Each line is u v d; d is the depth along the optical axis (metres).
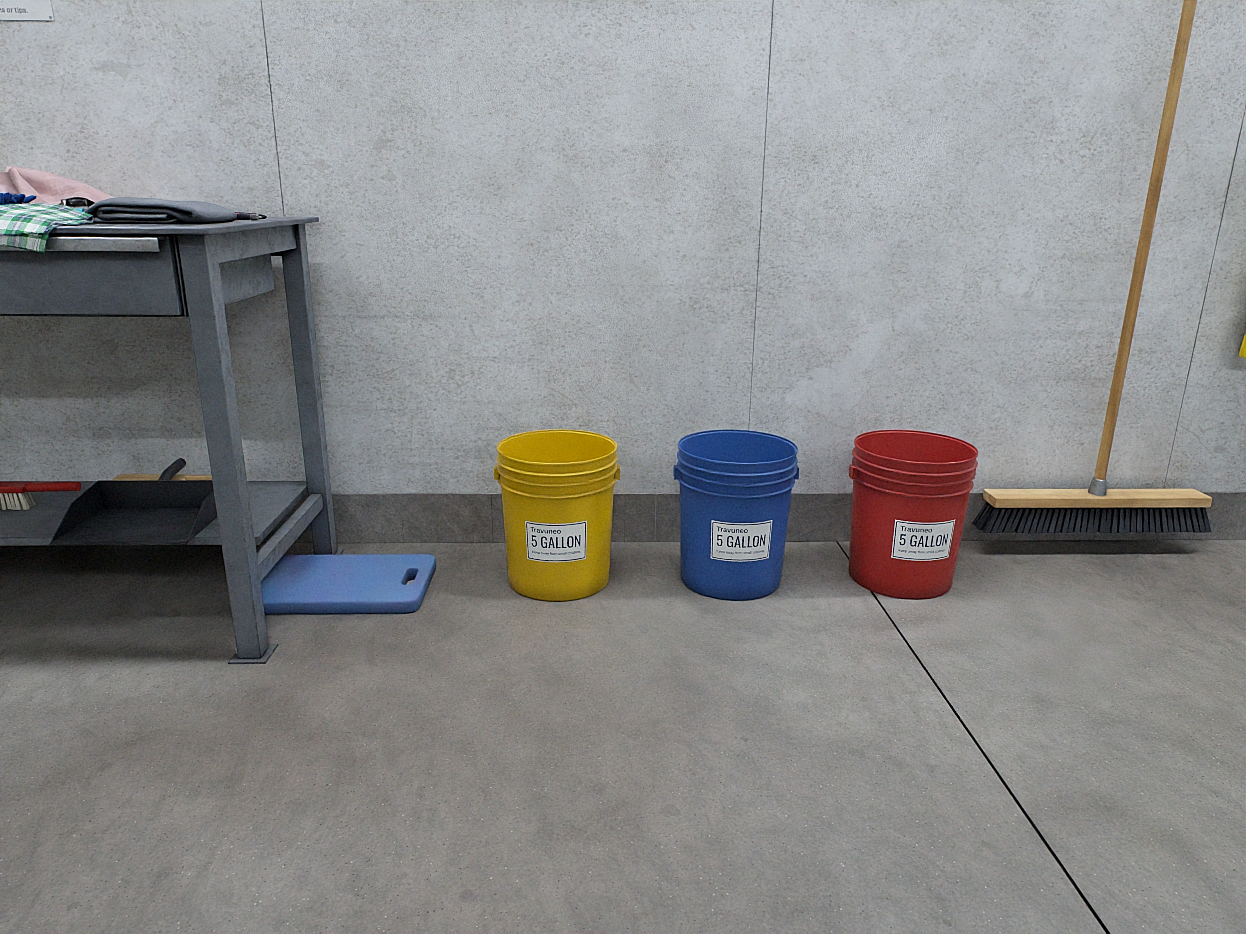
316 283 2.228
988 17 2.085
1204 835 1.363
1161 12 2.094
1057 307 2.308
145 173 2.133
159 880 1.255
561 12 2.053
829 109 2.138
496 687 1.748
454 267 2.226
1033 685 1.774
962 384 2.365
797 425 2.386
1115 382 2.291
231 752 1.540
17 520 2.031
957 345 2.331
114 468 2.363
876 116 2.146
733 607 2.094
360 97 2.096
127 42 2.043
